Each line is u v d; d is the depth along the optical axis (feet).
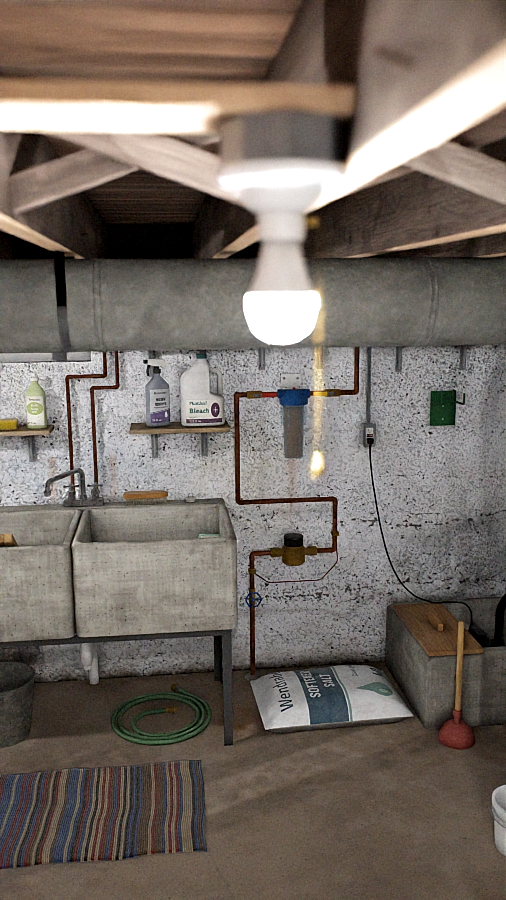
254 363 11.546
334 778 9.601
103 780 9.555
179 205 8.957
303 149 2.084
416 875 7.989
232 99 2.051
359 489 12.100
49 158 5.164
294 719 10.558
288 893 7.765
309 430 11.828
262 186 2.135
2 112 2.059
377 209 6.693
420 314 6.533
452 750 10.165
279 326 2.236
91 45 3.218
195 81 3.782
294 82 2.957
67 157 3.722
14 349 6.414
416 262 6.631
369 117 1.955
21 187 3.724
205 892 7.788
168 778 9.590
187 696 11.474
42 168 3.718
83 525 10.332
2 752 10.216
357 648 12.533
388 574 12.390
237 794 9.311
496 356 11.924
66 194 3.761
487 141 3.929
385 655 12.617
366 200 7.032
